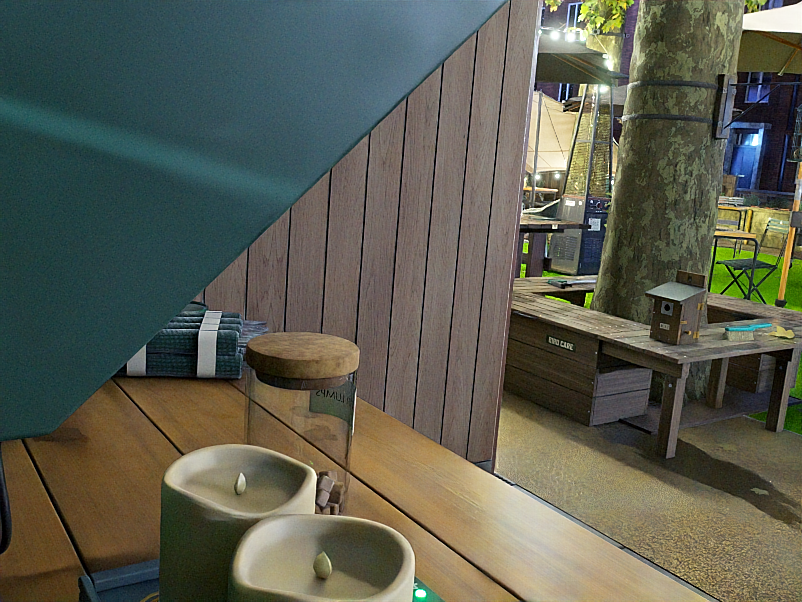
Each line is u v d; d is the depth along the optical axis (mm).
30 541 592
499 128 2624
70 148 166
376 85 203
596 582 595
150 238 179
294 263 2301
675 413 3342
